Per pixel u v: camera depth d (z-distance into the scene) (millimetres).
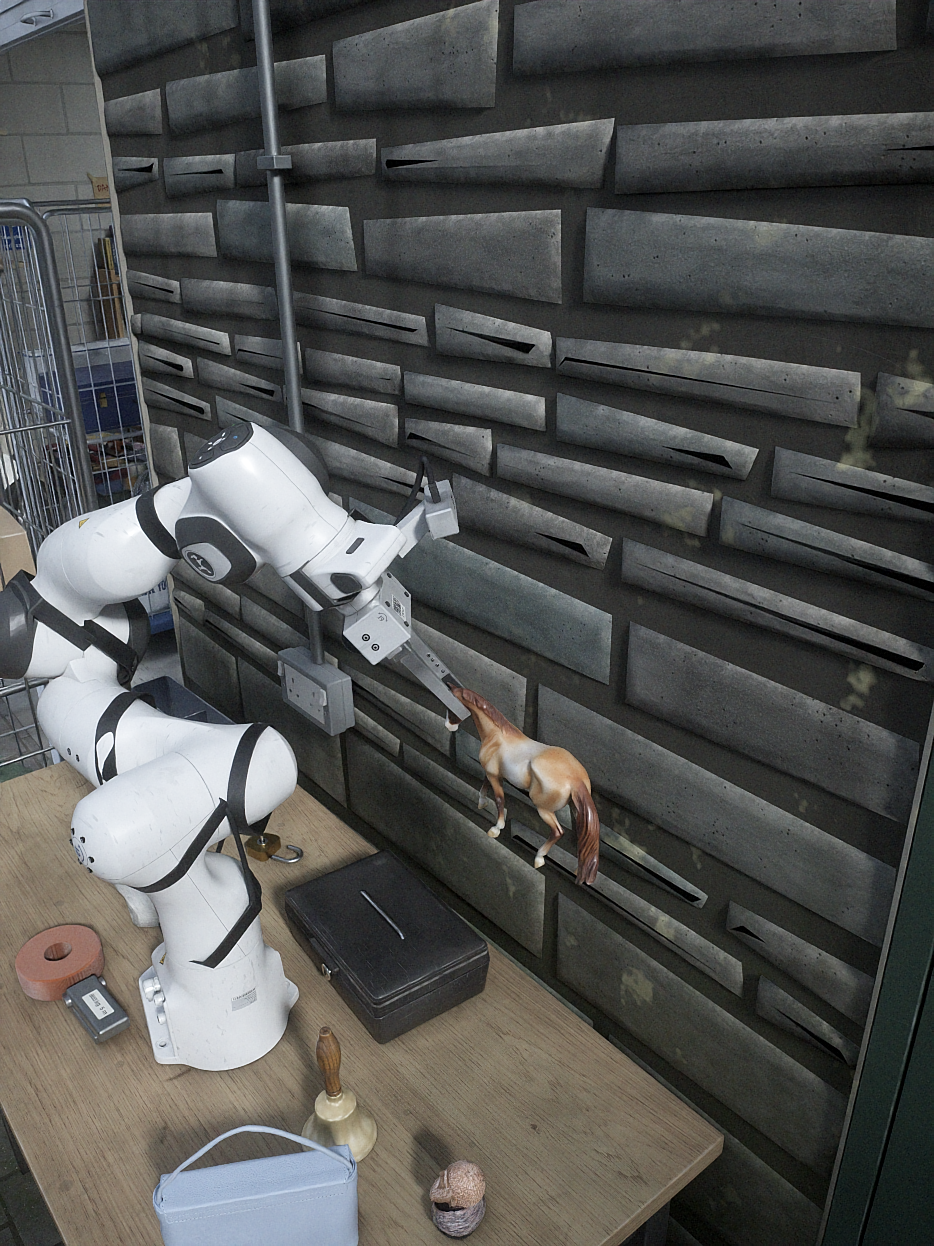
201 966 1101
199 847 1028
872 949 850
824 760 829
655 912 1063
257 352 1402
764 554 819
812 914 893
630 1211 979
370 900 1285
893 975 826
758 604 836
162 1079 1138
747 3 689
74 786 1704
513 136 906
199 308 1505
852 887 843
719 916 990
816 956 897
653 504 896
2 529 1952
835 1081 927
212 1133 1071
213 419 1591
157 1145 1058
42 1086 1129
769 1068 987
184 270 1525
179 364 1614
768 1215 1052
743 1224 1090
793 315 740
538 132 882
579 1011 1238
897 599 740
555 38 832
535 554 1057
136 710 1132
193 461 887
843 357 719
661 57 761
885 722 778
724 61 724
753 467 809
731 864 951
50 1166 1034
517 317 976
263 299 1345
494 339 998
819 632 795
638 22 764
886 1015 843
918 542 714
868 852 825
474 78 919
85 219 4934
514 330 977
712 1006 1033
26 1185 1897
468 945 1217
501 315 994
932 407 671
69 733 1138
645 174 798
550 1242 951
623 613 977
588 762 1077
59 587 1153
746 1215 1081
